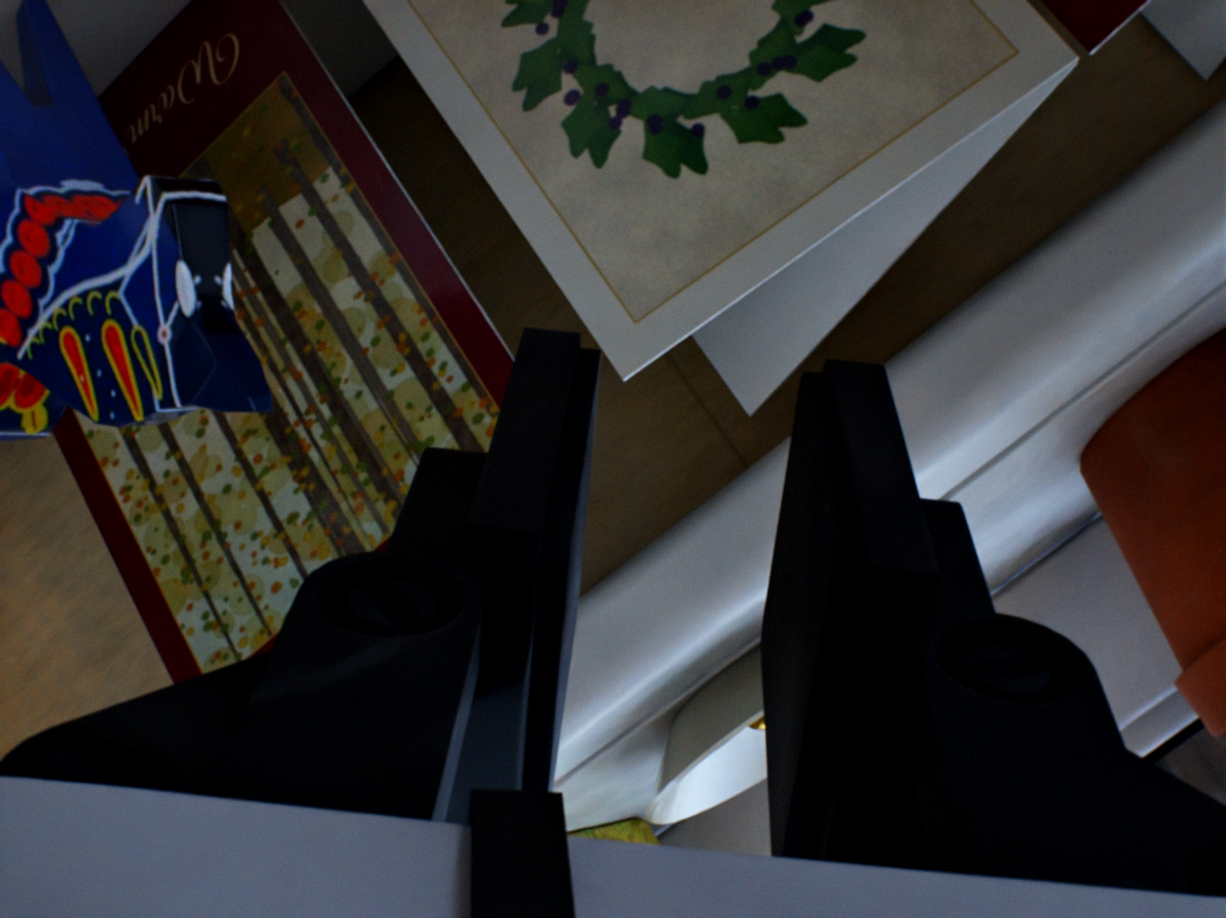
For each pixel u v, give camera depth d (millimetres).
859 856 105
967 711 93
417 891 65
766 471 321
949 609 115
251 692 98
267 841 67
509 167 309
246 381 267
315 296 328
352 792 82
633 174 301
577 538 123
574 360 131
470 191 403
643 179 301
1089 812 85
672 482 366
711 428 365
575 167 305
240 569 327
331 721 87
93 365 290
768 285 337
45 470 442
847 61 295
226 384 266
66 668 426
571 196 304
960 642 103
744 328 342
